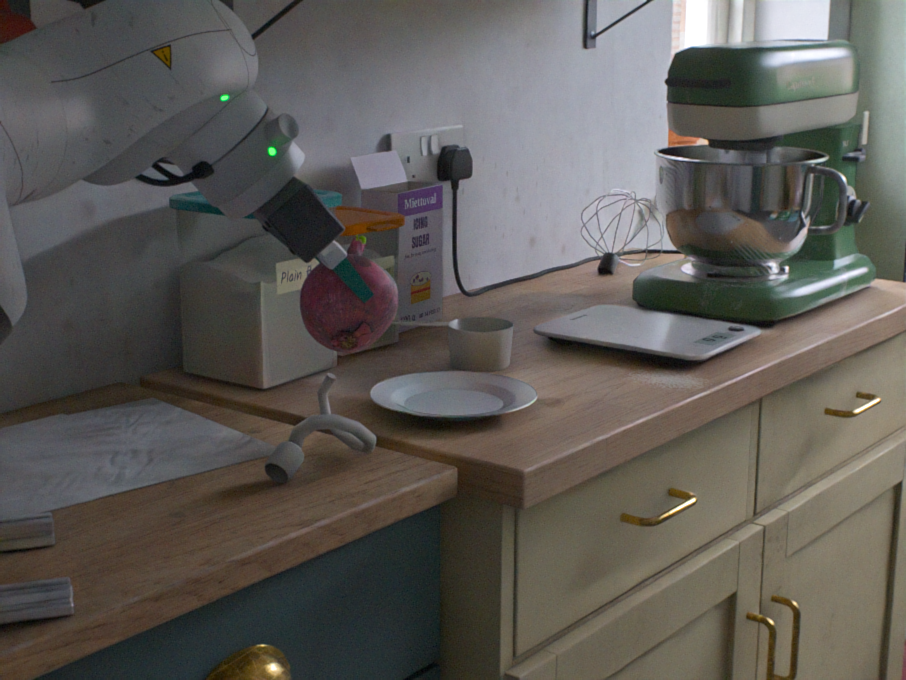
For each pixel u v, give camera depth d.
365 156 1.774
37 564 1.070
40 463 1.285
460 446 1.343
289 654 1.170
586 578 1.443
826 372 1.831
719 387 1.546
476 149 1.983
